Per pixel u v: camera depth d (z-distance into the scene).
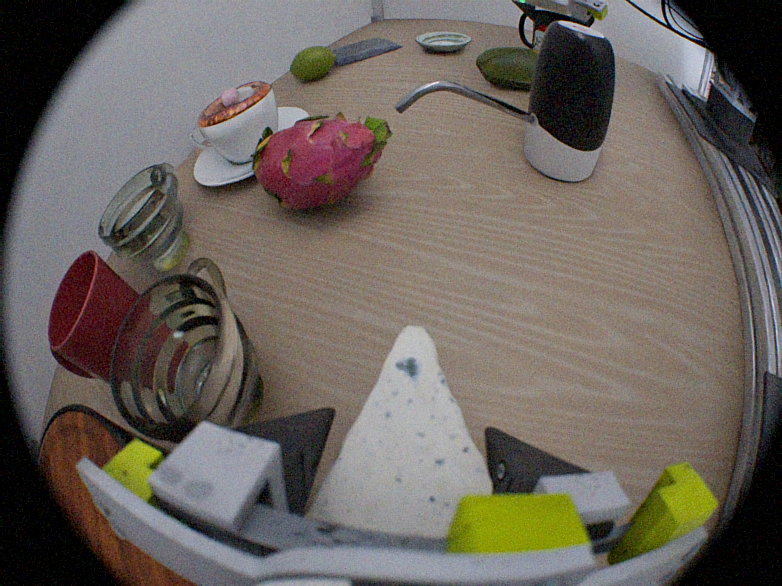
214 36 0.310
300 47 0.483
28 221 0.156
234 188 0.314
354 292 0.231
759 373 0.128
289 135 0.219
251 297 0.239
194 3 0.236
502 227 0.246
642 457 0.148
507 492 0.089
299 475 0.090
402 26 0.580
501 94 0.357
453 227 0.250
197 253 0.273
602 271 0.217
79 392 0.210
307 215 0.275
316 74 0.418
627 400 0.169
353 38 0.557
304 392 0.198
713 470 0.122
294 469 0.082
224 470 0.058
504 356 0.196
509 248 0.235
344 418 0.188
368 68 0.438
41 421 0.186
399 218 0.261
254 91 0.283
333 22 0.523
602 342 0.191
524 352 0.195
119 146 0.263
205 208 0.305
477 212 0.256
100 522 0.074
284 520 0.053
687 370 0.168
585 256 0.225
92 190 0.247
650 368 0.175
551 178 0.269
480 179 0.275
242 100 0.279
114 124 0.240
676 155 0.284
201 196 0.318
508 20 0.542
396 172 0.290
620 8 0.357
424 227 0.253
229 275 0.253
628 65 0.453
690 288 0.198
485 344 0.201
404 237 0.250
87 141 0.210
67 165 0.194
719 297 0.188
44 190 0.169
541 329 0.201
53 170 0.174
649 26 0.348
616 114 0.330
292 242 0.262
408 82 0.392
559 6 0.245
